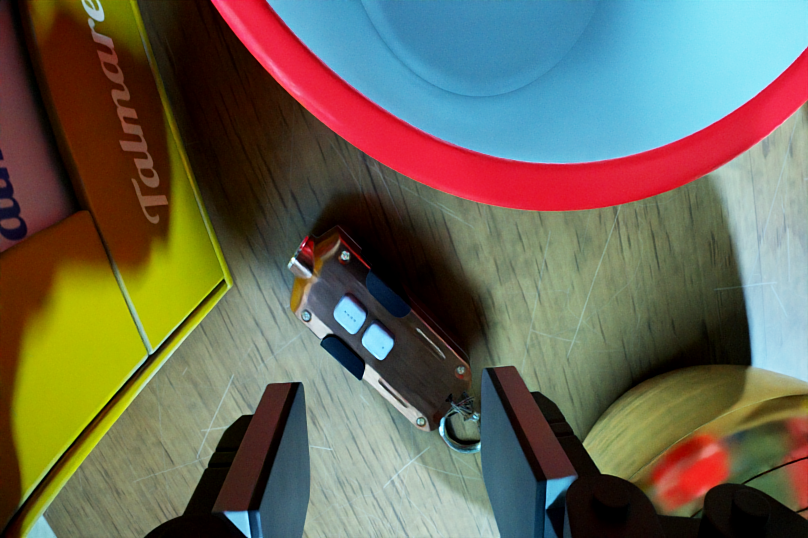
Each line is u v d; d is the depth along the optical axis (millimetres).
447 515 171
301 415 90
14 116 78
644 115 51
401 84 68
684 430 104
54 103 82
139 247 101
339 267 125
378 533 173
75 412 75
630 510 57
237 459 67
